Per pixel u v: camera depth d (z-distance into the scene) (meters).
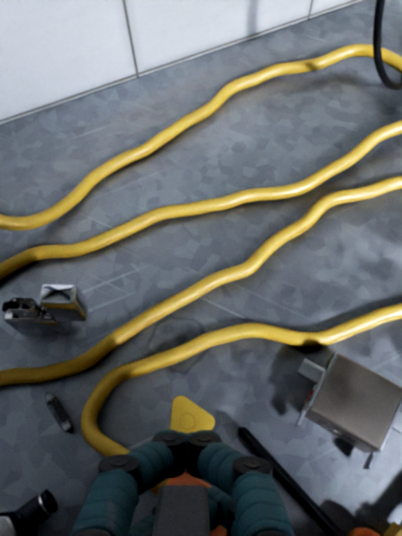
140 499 0.299
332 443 0.311
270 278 0.364
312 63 0.443
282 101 0.445
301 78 0.458
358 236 0.379
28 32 0.381
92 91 0.459
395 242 0.376
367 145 0.396
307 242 0.378
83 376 0.334
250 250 0.376
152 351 0.341
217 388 0.328
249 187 0.402
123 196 0.401
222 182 0.405
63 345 0.344
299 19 0.496
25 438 0.316
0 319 0.354
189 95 0.451
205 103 0.446
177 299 0.347
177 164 0.415
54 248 0.368
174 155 0.419
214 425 0.317
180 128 0.422
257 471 0.194
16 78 0.412
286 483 0.285
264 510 0.164
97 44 0.418
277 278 0.364
